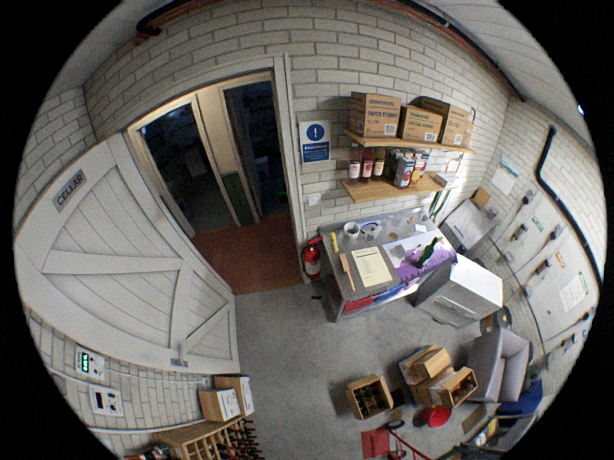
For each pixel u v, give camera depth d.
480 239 1.356
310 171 0.999
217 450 0.332
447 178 0.975
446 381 0.648
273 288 2.010
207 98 1.300
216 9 0.202
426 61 0.513
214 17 0.238
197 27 0.248
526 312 0.716
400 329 1.546
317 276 1.608
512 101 0.507
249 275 2.142
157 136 2.928
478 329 1.266
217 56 0.413
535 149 0.489
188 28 0.232
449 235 1.721
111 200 0.448
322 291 1.958
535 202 0.664
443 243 1.218
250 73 0.552
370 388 1.045
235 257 2.344
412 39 0.414
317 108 0.731
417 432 0.633
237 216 2.621
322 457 0.609
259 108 3.839
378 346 1.458
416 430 0.658
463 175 1.291
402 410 0.898
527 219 0.811
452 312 1.300
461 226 1.553
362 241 1.298
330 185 1.106
